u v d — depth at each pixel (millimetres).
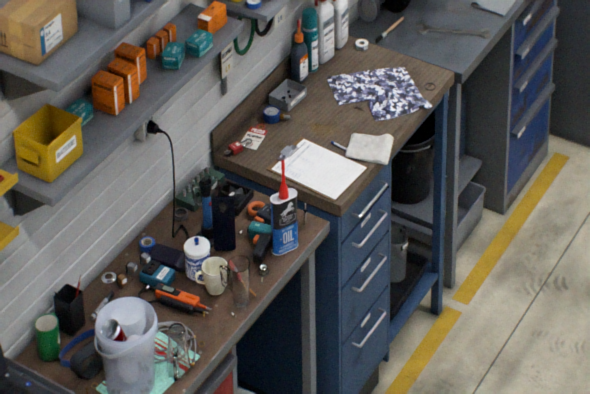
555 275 6719
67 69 4380
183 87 5467
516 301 6593
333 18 6143
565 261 6791
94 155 4687
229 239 5280
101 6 4537
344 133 5790
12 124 4670
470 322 6497
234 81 5768
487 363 6299
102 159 4708
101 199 5165
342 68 6144
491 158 6981
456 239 6812
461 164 6987
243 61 5796
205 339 4953
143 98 4924
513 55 6747
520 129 6931
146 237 5339
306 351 5602
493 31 6418
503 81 6791
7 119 4644
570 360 6298
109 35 4518
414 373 6266
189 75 5042
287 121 5864
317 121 5858
